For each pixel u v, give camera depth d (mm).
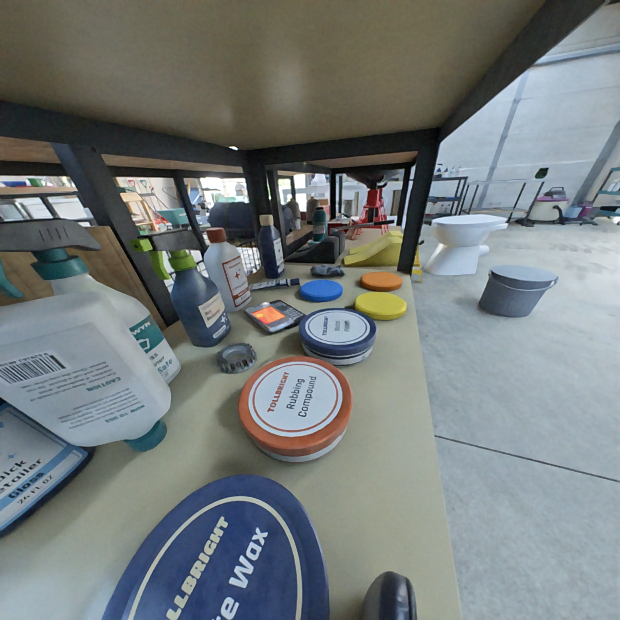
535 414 752
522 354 1005
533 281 1132
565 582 442
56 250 205
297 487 202
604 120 3195
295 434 204
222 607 121
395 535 172
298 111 322
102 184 353
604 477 590
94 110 275
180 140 429
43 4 123
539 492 568
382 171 1494
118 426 197
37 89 216
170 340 416
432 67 218
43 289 307
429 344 1099
